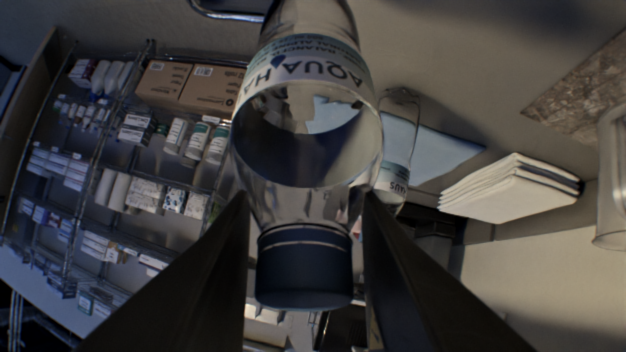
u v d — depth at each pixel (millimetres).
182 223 1933
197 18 1513
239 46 1752
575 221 442
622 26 139
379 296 74
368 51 320
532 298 538
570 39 186
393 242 69
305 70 95
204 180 2002
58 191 1959
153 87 1722
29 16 1415
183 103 1692
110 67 1802
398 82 363
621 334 264
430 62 306
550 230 520
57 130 2087
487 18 214
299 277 72
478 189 537
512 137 395
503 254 718
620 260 314
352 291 79
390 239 70
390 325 64
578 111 268
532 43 216
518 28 208
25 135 1916
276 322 1800
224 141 1634
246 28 1562
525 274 593
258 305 1775
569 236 469
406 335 54
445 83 334
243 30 1584
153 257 1443
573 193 419
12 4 1242
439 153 525
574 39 184
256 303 1829
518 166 433
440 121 425
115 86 1833
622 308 280
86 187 1594
